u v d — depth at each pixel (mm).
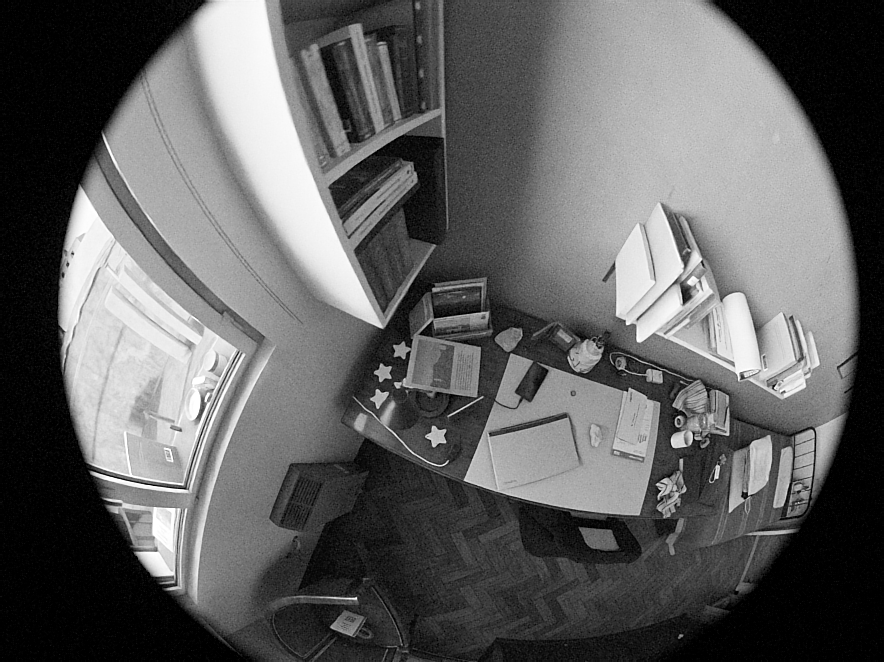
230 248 334
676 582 553
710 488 535
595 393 892
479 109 462
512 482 719
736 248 370
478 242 869
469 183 672
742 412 877
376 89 277
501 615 747
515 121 460
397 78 301
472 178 653
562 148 472
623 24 146
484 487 726
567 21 197
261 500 524
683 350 807
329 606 495
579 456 766
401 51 260
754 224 280
